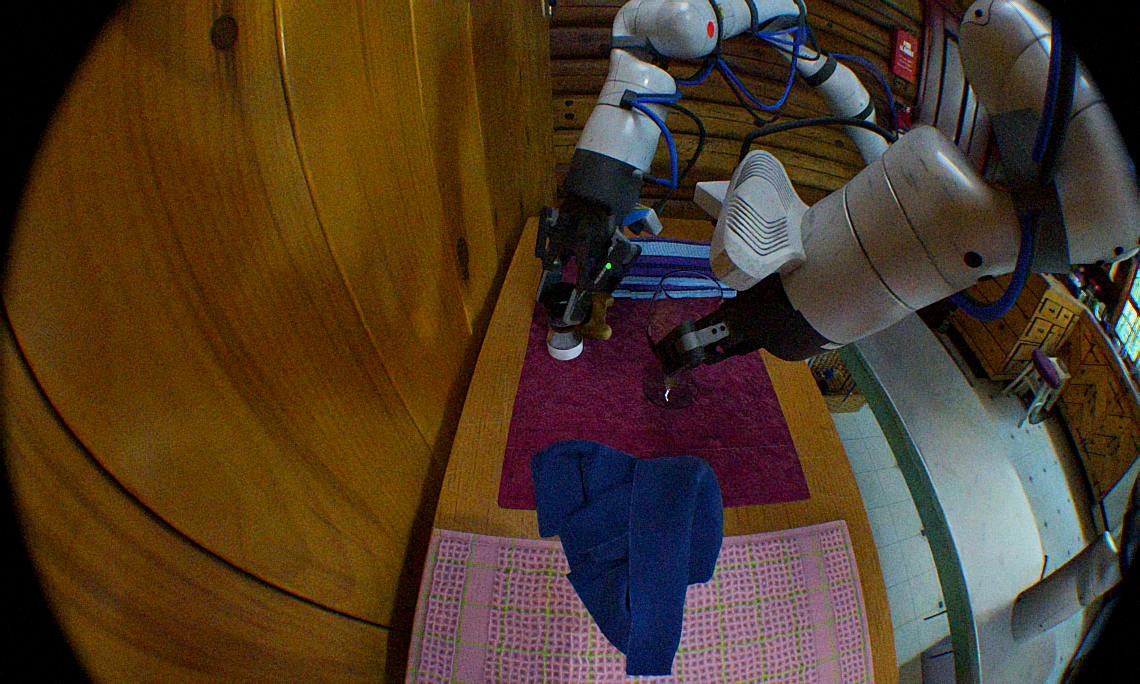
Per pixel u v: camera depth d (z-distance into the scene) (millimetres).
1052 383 849
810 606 223
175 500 74
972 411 415
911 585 795
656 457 339
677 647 213
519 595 251
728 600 239
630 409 381
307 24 104
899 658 613
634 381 408
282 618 119
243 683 70
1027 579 165
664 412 377
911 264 99
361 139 198
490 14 394
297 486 159
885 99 947
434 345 364
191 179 76
